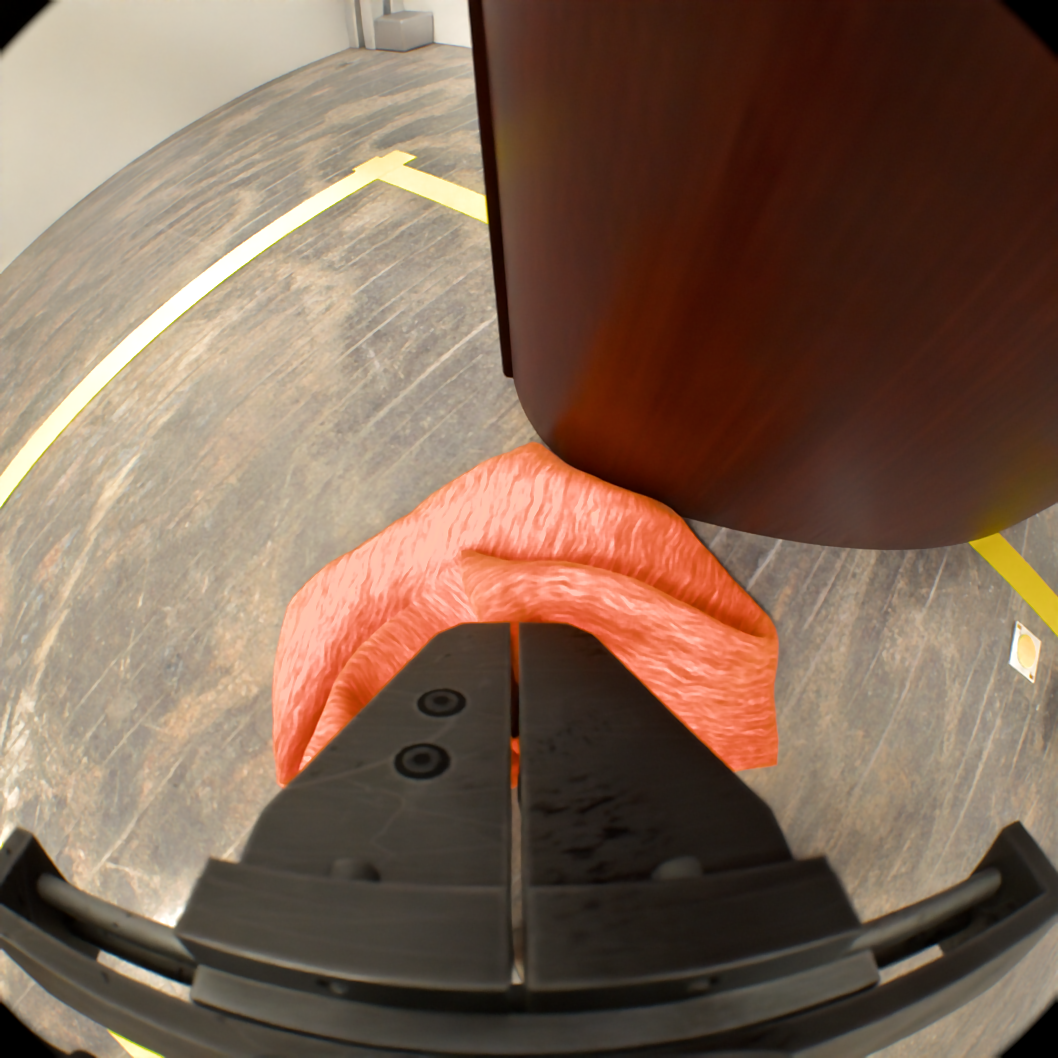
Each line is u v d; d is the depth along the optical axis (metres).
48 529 0.169
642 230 0.082
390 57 0.352
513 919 0.128
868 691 0.155
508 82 0.077
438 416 0.191
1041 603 0.167
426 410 0.192
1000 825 0.131
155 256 0.235
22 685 0.143
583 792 0.072
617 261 0.092
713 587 0.159
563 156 0.079
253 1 0.260
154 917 0.116
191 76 0.280
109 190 0.279
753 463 0.134
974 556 0.176
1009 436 0.092
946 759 0.144
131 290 0.224
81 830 0.125
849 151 0.050
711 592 0.159
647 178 0.071
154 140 0.300
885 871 0.129
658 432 0.135
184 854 0.128
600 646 0.110
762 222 0.068
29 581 0.160
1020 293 0.056
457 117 0.289
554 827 0.066
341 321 0.210
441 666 0.103
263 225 0.240
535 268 0.116
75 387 0.198
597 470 0.172
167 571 0.165
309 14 0.311
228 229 0.241
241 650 0.156
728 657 0.137
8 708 0.138
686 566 0.159
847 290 0.073
